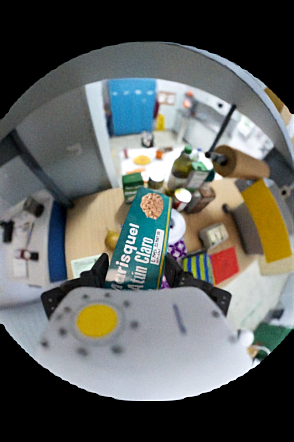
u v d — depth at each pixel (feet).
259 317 2.457
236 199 1.976
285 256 0.536
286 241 0.552
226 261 1.407
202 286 0.236
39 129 0.422
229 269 1.352
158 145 7.469
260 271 3.898
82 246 1.358
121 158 2.903
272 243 0.779
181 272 0.318
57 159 0.936
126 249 0.386
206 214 1.718
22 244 0.885
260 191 0.921
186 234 1.550
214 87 0.178
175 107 6.474
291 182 0.677
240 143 4.173
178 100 5.637
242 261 1.409
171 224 1.592
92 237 1.426
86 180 1.548
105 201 1.669
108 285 0.301
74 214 1.539
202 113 5.749
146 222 0.471
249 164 0.819
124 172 2.647
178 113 6.850
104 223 1.524
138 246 0.406
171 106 6.362
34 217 1.110
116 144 7.274
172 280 0.309
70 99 0.347
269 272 3.157
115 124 6.476
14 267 0.684
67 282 0.196
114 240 1.202
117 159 6.367
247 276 3.865
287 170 0.689
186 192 1.422
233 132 4.209
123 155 2.975
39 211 1.151
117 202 1.675
